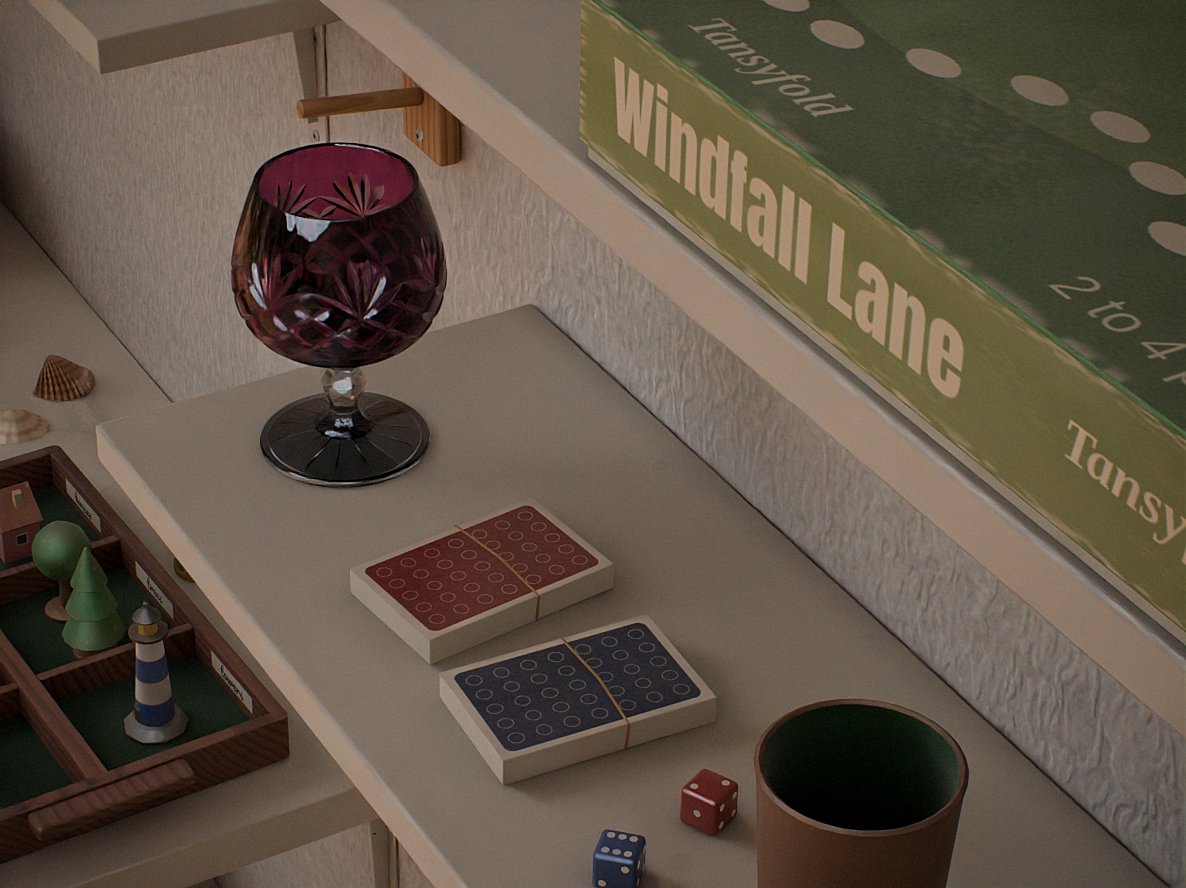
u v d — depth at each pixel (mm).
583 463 1246
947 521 677
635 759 1081
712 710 1096
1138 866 1035
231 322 1737
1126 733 1027
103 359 1917
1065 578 640
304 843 1558
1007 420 647
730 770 1076
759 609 1160
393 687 1114
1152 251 655
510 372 1307
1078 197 676
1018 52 741
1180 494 599
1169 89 725
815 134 701
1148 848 1035
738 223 729
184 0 1349
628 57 756
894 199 674
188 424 1267
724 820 1046
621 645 1119
